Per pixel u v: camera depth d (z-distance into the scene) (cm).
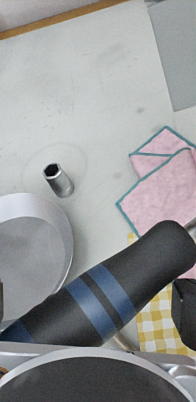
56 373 9.1
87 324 17.7
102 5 67.5
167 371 10.6
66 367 9.2
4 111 62.0
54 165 49.0
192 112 51.7
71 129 56.3
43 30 68.9
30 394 8.6
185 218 42.8
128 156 51.3
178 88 54.2
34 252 46.7
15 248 47.7
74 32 66.3
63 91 60.4
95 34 64.5
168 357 10.9
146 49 59.6
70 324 17.5
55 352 9.9
